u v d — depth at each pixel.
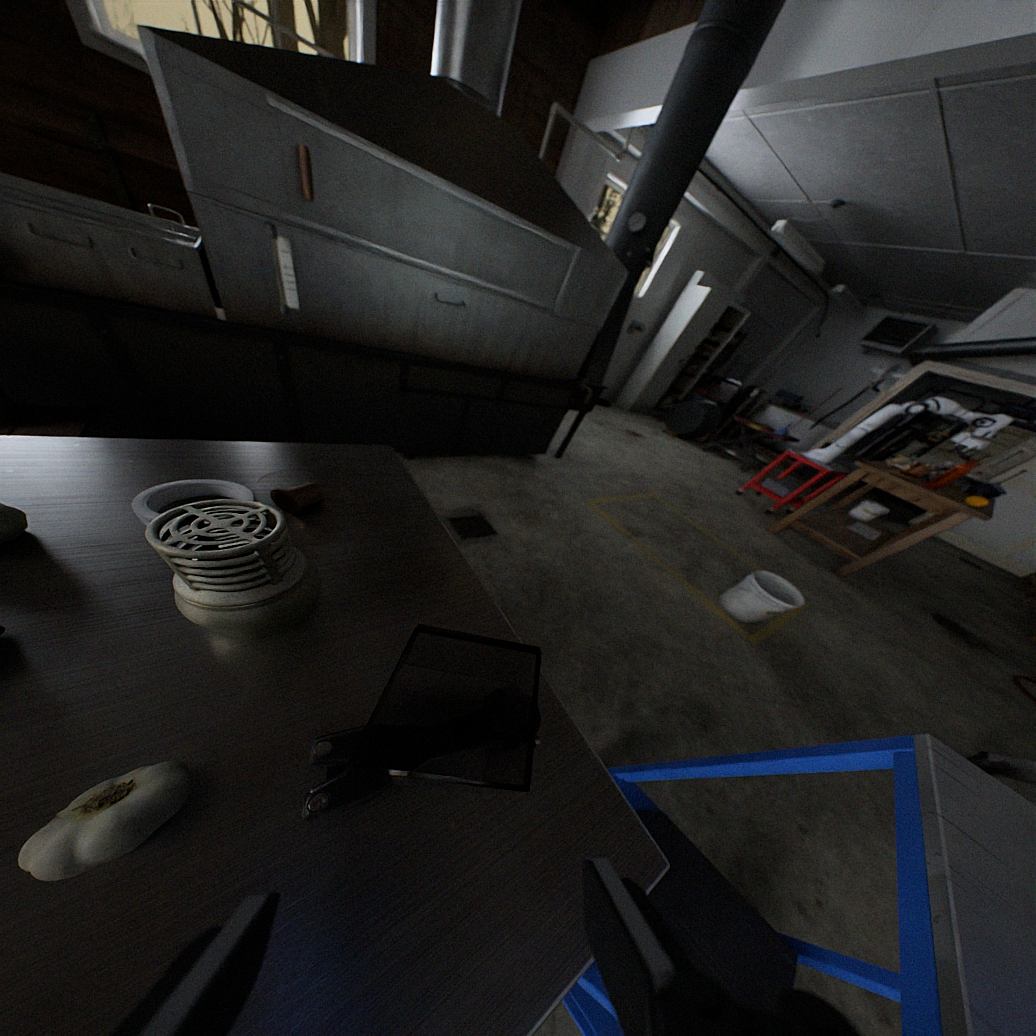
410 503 0.444
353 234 1.127
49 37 1.585
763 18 1.278
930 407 2.329
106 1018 0.126
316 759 0.177
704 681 1.282
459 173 1.143
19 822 0.156
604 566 1.707
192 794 0.179
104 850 0.138
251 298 1.156
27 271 0.918
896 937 0.808
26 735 0.179
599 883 0.088
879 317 5.593
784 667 1.471
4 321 0.960
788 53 1.580
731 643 1.501
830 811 1.011
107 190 1.978
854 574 2.518
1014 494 3.653
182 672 0.222
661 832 0.615
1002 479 3.684
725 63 1.347
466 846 0.192
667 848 0.598
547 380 1.987
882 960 0.766
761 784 1.019
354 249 1.157
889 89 1.846
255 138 0.899
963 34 1.216
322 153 0.962
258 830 0.175
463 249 1.299
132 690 0.207
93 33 1.607
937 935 0.220
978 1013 0.187
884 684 1.568
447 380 1.713
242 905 0.079
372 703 0.238
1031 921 0.233
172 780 0.163
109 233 0.925
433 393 1.734
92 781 0.173
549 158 2.711
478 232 1.276
